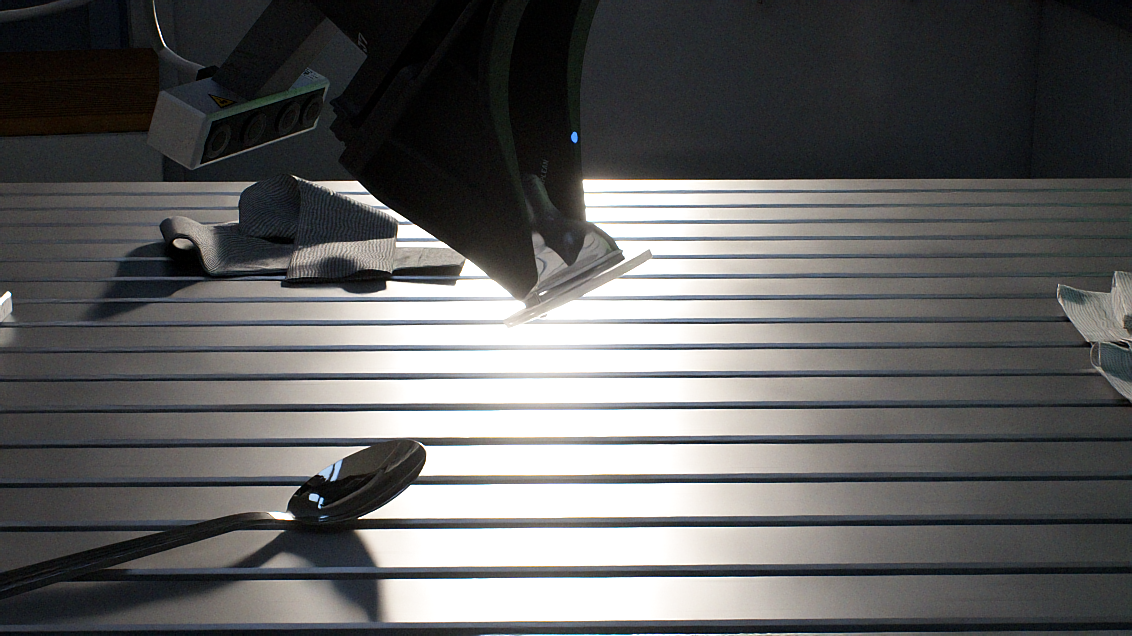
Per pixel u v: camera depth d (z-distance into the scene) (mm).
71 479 755
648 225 1188
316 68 2906
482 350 934
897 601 640
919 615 629
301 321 977
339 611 633
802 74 2917
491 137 680
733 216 1213
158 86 2503
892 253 1117
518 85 738
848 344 938
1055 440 806
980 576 660
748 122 2937
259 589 650
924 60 2913
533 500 731
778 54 2908
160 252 1120
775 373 892
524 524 713
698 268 1082
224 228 1152
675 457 778
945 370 894
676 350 925
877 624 626
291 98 776
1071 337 947
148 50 2838
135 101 2386
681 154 2950
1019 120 2941
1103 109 2555
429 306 1004
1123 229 1178
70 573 652
